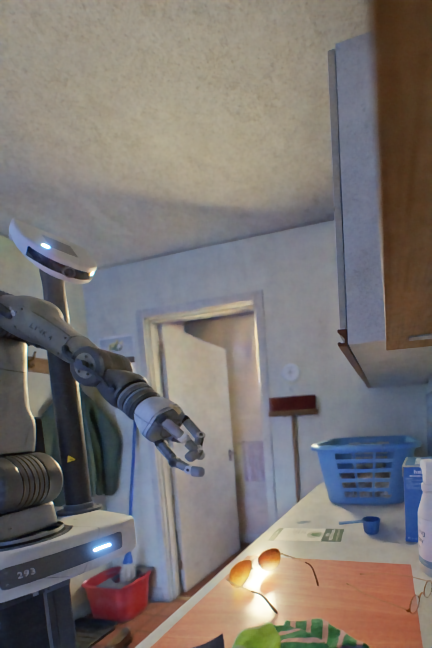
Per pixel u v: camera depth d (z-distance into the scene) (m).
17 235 0.613
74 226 1.646
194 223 1.671
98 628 1.923
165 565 2.161
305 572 0.655
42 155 1.224
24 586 0.501
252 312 3.003
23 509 0.563
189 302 1.934
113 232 1.711
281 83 1.011
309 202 1.558
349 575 0.633
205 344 2.593
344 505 1.176
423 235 0.248
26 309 0.482
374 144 0.674
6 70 0.936
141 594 2.061
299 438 1.861
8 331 0.500
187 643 0.455
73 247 0.709
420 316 0.443
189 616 0.521
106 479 2.098
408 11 0.112
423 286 0.344
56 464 0.586
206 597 0.577
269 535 0.893
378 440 1.642
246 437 3.142
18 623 0.638
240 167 1.328
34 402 1.818
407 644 0.430
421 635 0.448
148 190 1.428
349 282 0.713
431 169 0.183
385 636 0.448
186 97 1.038
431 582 0.557
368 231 0.693
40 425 0.676
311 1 0.819
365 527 0.860
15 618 0.634
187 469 0.481
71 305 2.050
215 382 2.718
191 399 2.399
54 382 0.696
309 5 0.826
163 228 1.699
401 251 0.270
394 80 0.134
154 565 2.201
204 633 0.475
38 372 1.835
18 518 0.552
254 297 1.832
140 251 1.902
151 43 0.890
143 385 0.480
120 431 2.165
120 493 2.214
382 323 0.704
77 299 2.092
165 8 0.818
